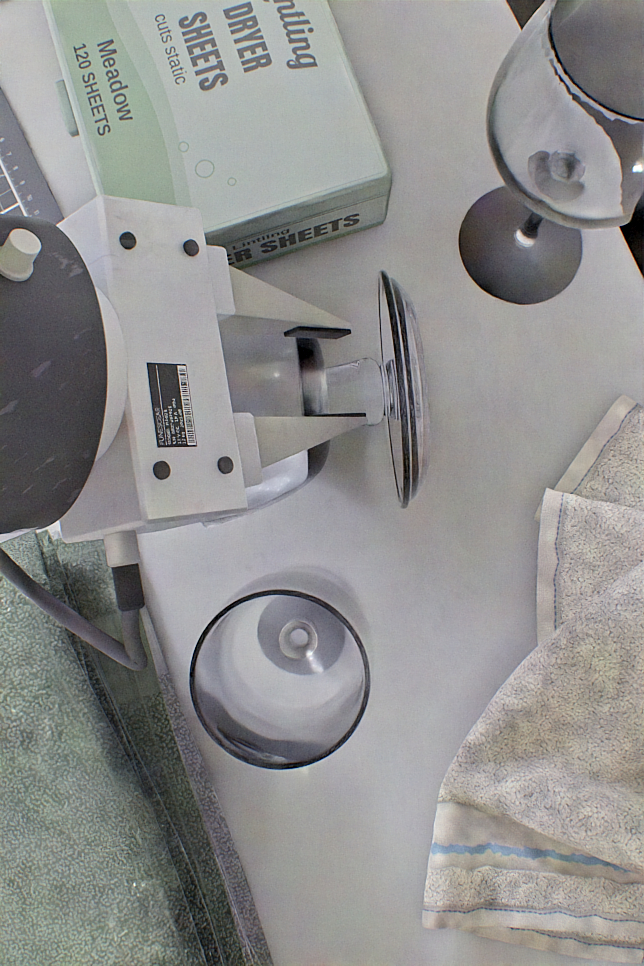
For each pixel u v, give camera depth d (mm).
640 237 765
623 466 479
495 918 464
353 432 493
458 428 493
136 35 444
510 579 487
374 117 506
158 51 443
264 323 376
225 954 423
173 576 489
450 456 492
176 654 486
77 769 393
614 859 431
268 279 500
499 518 489
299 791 480
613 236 500
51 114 509
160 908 387
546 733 457
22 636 400
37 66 511
